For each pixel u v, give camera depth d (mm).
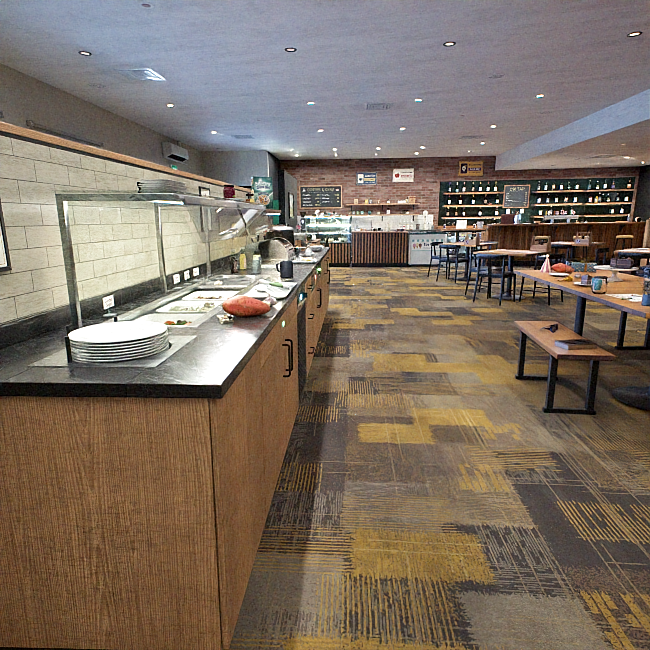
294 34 4680
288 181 8293
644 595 1724
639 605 1681
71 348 1415
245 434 1554
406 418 3182
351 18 4321
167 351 1486
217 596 1342
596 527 2083
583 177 14263
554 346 3212
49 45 5025
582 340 3228
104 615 1379
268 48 5057
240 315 1980
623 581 1786
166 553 1323
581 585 1763
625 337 5245
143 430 1247
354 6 4082
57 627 1397
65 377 1260
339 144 11682
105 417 1246
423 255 12615
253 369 1670
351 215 14675
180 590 1345
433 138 10952
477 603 1678
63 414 1252
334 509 2203
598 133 8385
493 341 5113
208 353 1468
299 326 3111
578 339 3254
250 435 1631
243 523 1540
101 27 4536
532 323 3894
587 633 1568
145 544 1321
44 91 6383
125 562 1337
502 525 2090
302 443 2841
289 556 1906
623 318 4711
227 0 3962
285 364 2465
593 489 2365
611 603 1687
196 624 1366
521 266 12516
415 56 5351
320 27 4515
